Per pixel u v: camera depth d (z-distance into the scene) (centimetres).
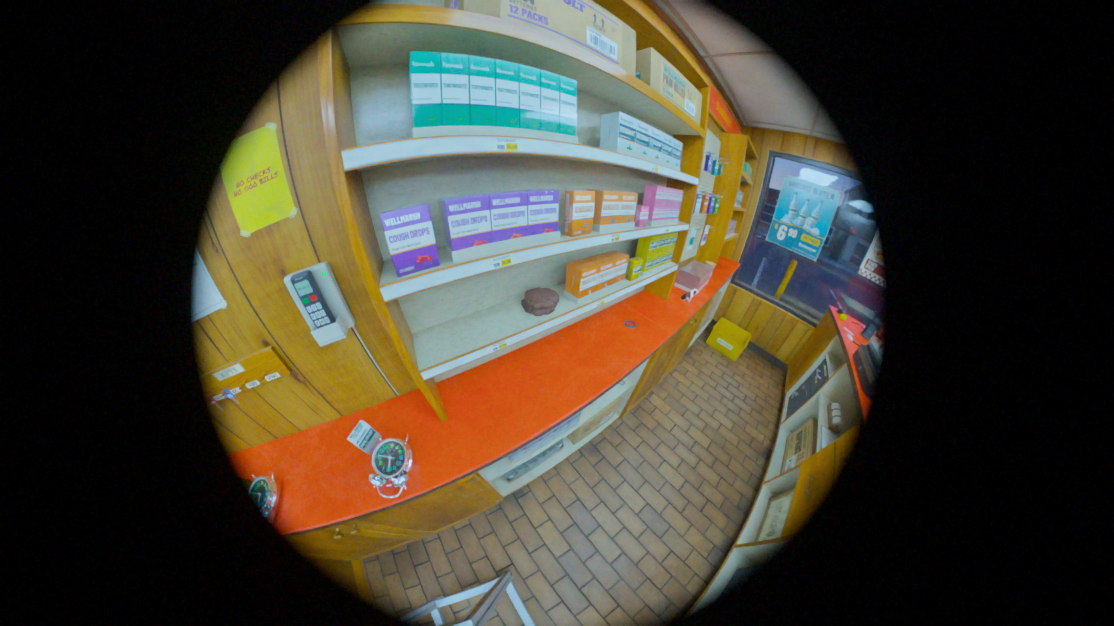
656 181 81.5
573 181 59.4
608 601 46.0
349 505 29.4
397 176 35.0
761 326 169.5
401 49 18.8
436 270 35.0
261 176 18.4
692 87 46.6
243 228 19.4
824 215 91.9
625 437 126.8
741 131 116.4
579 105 47.0
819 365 89.6
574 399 62.0
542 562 65.9
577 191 45.9
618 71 31.8
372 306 44.8
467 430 52.7
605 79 35.9
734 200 112.5
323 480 32.1
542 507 91.8
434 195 41.4
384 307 32.2
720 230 129.7
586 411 97.6
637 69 39.4
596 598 48.2
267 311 28.2
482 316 60.5
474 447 48.6
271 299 28.2
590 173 61.2
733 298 193.0
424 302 51.9
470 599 47.1
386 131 29.1
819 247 104.0
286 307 31.2
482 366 73.3
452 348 49.3
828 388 67.0
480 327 56.3
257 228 21.6
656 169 54.4
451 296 55.8
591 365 73.6
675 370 173.7
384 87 24.1
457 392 63.5
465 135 26.6
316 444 39.7
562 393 64.0
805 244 115.3
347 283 38.9
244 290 23.2
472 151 28.5
